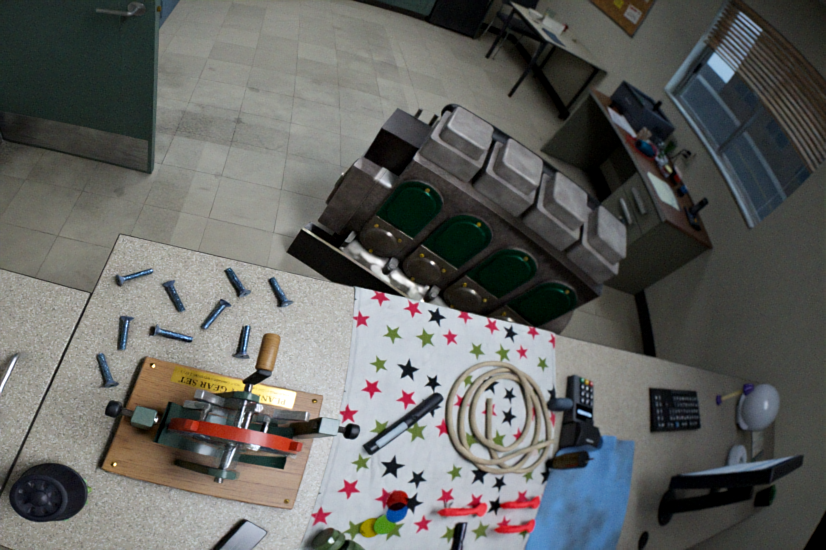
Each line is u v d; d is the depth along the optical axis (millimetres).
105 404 653
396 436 571
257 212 1994
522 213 1061
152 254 813
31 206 2052
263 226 1947
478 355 651
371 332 700
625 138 1363
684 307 1080
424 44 3067
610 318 1499
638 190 1260
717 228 886
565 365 607
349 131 2325
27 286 781
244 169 2153
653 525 290
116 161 2138
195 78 2626
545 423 544
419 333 691
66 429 630
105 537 525
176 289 769
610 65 1835
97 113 1867
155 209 2019
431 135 1139
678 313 1120
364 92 2564
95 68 1624
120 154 2075
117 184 2114
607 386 554
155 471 569
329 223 1710
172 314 742
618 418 502
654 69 1339
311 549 489
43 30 1520
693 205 1080
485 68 2910
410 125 1290
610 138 1825
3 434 625
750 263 602
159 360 673
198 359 693
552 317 1057
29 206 2052
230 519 534
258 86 2574
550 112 2585
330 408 628
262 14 3222
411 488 527
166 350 704
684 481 242
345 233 1678
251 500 533
